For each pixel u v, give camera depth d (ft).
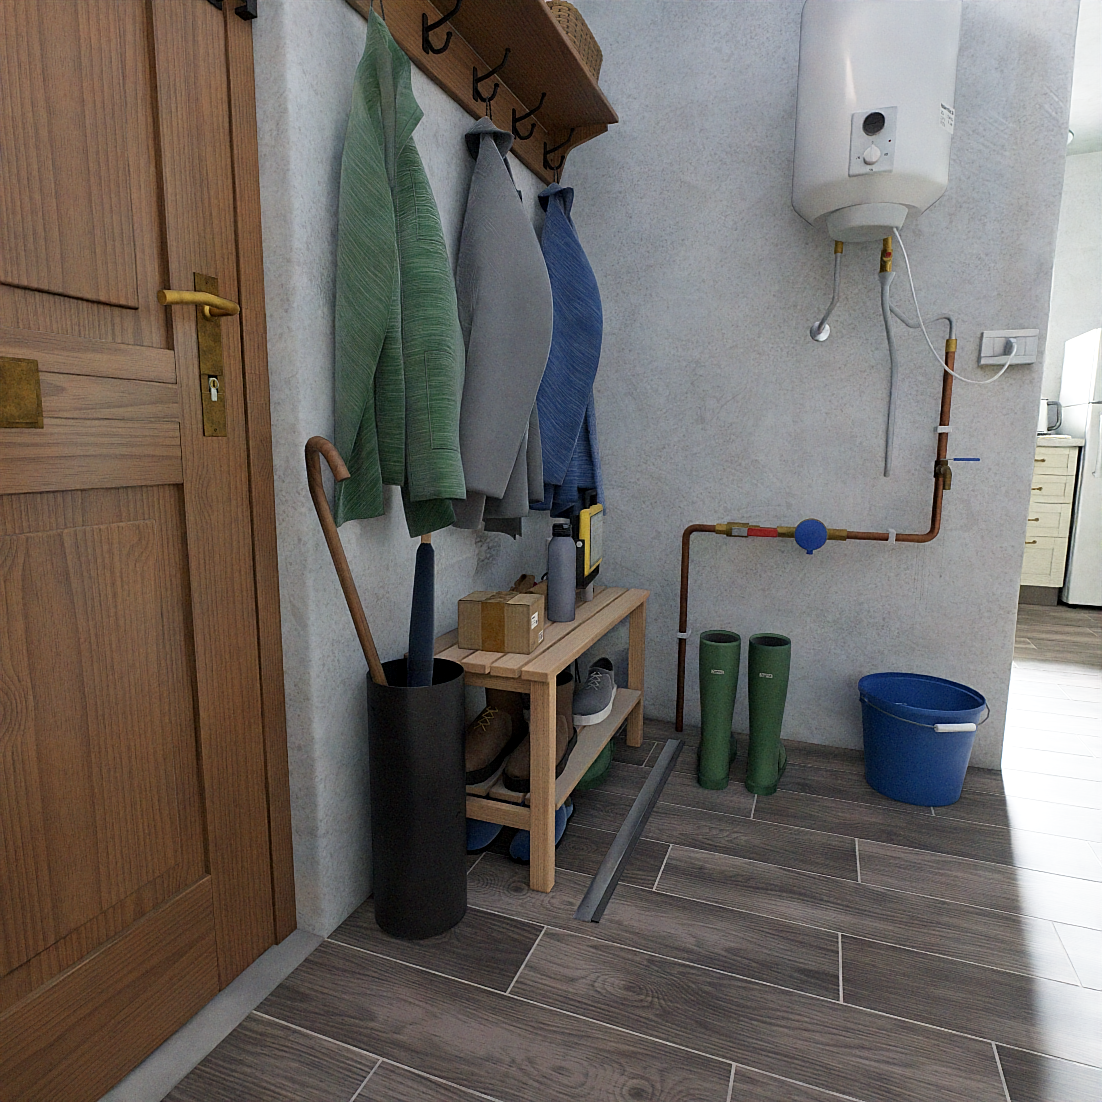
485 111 5.174
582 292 6.058
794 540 6.641
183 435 3.244
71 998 2.894
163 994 3.320
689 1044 3.393
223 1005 3.588
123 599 3.022
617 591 6.562
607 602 6.111
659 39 6.462
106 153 2.831
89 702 2.906
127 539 3.023
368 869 4.476
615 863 4.847
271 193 3.551
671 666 7.235
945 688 6.112
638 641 6.578
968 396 5.982
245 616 3.664
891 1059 3.313
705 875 4.729
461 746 4.126
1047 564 12.465
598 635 5.170
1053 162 5.555
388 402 3.874
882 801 5.725
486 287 4.796
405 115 3.755
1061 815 5.517
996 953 4.010
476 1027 3.484
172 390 3.175
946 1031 3.473
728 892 4.550
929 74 4.919
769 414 6.569
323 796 4.022
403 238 3.858
